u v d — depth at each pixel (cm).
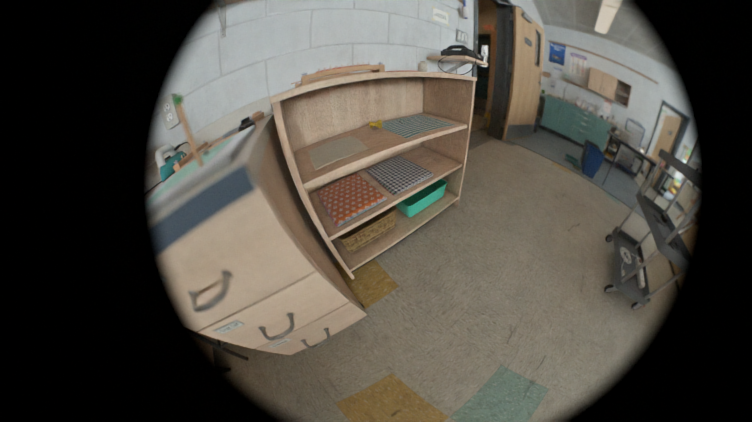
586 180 146.8
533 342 38.3
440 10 68.8
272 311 17.9
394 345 44.5
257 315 14.8
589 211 102.8
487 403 19.1
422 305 61.1
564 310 46.2
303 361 27.9
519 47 142.4
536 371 25.6
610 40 98.8
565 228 91.6
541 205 113.3
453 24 81.7
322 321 31.0
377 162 94.8
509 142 219.8
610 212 97.5
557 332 38.0
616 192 125.4
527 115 219.2
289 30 30.9
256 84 33.6
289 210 27.3
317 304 27.5
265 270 16.1
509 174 149.1
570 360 22.8
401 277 72.6
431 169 89.8
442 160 98.2
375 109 78.4
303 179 40.6
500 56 163.1
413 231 94.8
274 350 18.5
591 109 221.1
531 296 58.5
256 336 13.9
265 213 14.9
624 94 132.2
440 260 81.0
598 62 157.6
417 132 68.8
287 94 24.8
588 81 193.8
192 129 16.5
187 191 5.1
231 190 9.1
